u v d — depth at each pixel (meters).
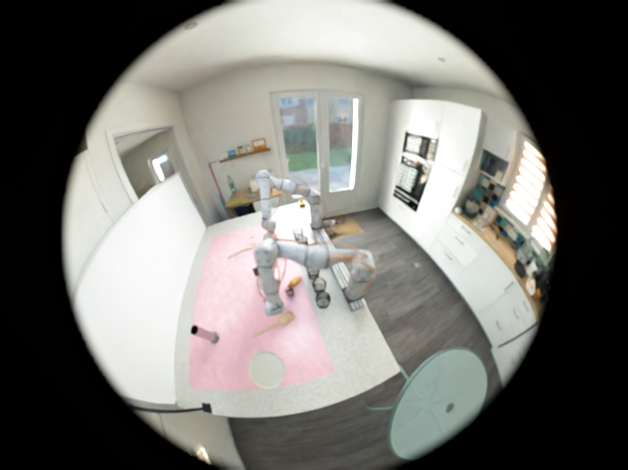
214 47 0.357
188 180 1.361
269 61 0.878
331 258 0.533
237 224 1.473
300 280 0.918
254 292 0.865
